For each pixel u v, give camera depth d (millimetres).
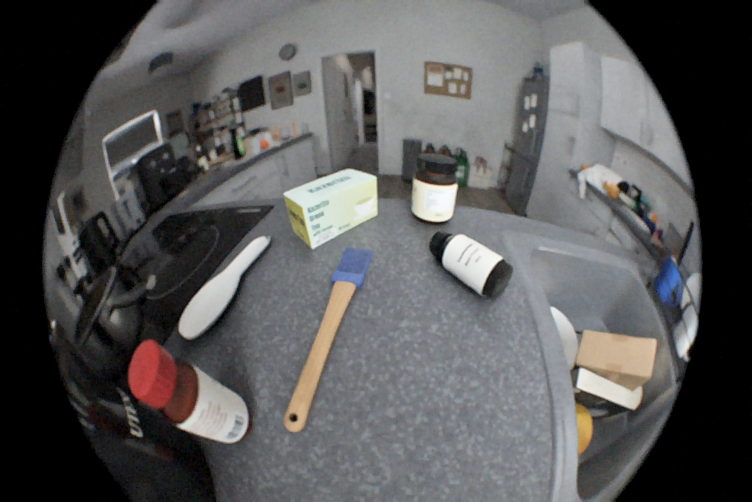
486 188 2784
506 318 186
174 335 172
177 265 267
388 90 2317
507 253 263
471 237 293
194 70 1871
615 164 722
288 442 113
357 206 307
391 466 102
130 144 1312
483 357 159
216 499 54
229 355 165
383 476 96
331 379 155
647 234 360
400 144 2845
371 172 3312
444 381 148
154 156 498
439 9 1243
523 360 149
